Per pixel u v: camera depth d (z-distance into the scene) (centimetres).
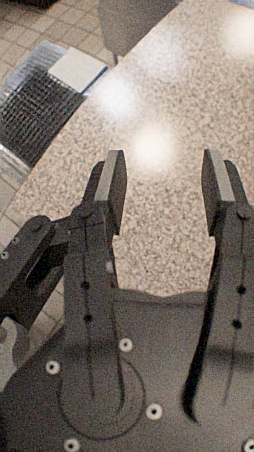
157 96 49.5
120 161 10.2
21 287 7.2
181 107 49.3
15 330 6.5
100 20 98.0
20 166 82.0
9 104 72.6
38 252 7.6
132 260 50.1
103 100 50.0
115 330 5.4
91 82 79.8
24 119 72.9
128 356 5.2
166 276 49.9
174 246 49.8
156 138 49.6
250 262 5.7
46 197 50.7
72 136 50.3
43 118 74.1
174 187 49.6
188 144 49.4
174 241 49.8
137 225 50.0
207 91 49.0
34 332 154.2
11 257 7.3
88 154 50.2
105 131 50.0
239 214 7.1
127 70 49.7
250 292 5.2
